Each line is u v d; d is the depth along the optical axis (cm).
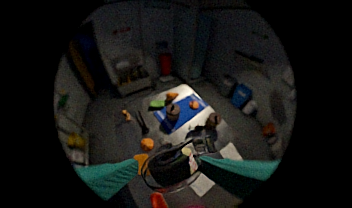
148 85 197.6
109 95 190.0
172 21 151.8
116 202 31.1
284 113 64.8
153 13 115.9
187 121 46.0
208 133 40.4
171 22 153.1
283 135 62.2
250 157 25.8
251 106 131.4
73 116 86.1
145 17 116.0
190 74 208.0
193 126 43.9
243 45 112.9
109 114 143.0
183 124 44.5
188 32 135.7
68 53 56.8
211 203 13.3
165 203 14.7
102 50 114.9
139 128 41.6
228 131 40.3
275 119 87.8
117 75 176.6
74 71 89.6
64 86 66.5
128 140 35.6
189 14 103.7
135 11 93.5
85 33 230.8
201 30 124.1
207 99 186.8
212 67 228.2
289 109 52.3
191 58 171.7
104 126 120.2
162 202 13.6
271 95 82.8
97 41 93.2
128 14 91.4
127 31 120.7
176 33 169.5
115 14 75.4
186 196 17.6
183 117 48.1
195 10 87.4
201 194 17.6
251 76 128.5
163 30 162.5
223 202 12.2
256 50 91.6
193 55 168.1
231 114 153.1
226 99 189.3
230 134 38.8
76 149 54.6
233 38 124.5
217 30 147.1
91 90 167.6
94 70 413.7
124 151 30.8
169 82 236.4
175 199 16.6
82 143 66.5
